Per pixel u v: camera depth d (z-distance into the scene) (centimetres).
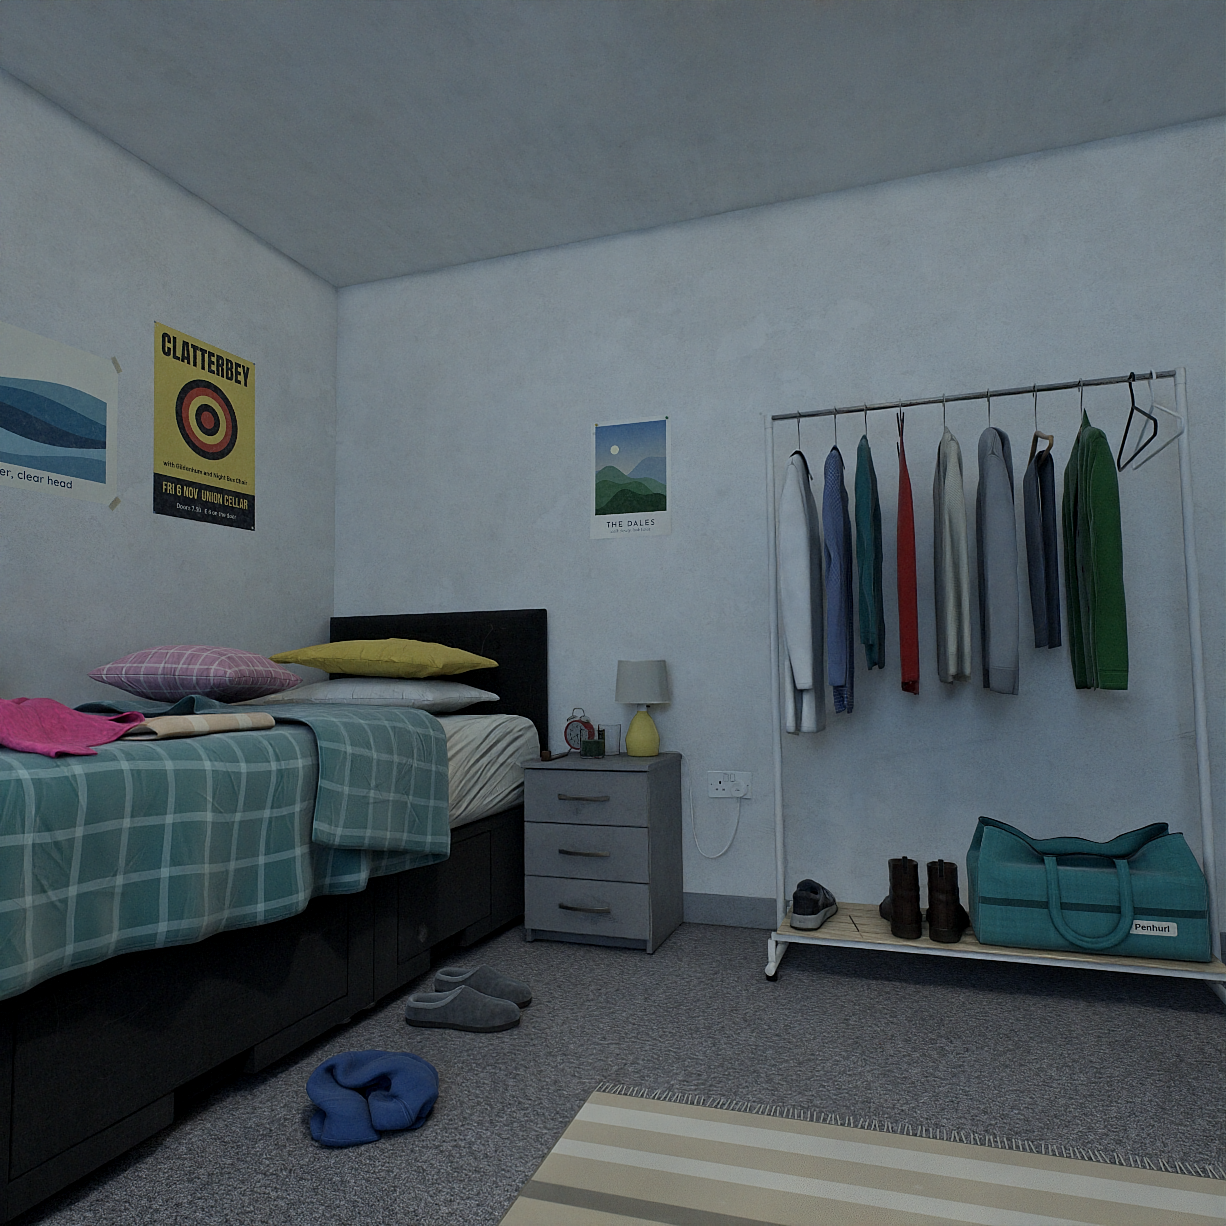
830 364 279.3
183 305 273.9
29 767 122.9
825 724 260.1
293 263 323.6
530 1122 156.4
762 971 234.4
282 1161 144.7
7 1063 122.5
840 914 244.3
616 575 299.6
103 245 247.4
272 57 218.7
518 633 300.8
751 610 282.8
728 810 281.2
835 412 248.8
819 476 278.2
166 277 268.0
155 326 263.3
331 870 180.4
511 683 300.0
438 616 314.3
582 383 308.7
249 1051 167.3
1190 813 238.1
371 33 211.0
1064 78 230.1
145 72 223.6
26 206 226.2
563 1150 145.9
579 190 280.2
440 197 283.3
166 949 148.7
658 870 257.8
